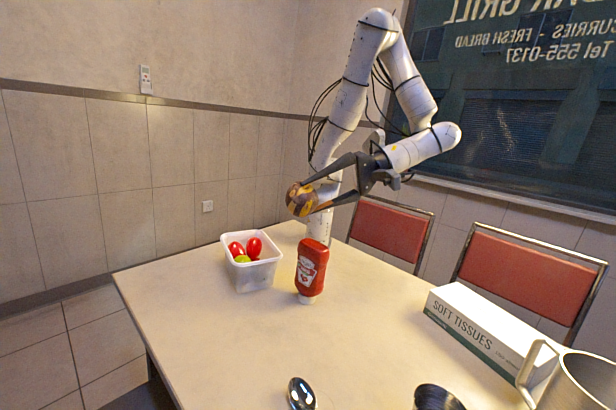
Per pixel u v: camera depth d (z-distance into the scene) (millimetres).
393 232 1208
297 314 619
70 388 1086
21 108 1210
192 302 621
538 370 467
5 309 1370
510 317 580
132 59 1462
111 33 1365
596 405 310
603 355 1232
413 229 1150
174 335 526
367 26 607
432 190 1655
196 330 544
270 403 421
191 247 2088
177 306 603
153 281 679
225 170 2115
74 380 1118
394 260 1910
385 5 1687
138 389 680
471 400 460
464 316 573
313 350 526
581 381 391
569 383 338
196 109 1803
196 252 838
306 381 462
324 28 2032
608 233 1165
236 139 2107
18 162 1252
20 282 1383
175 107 1699
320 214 889
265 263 661
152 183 1730
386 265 883
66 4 1220
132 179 1635
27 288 1411
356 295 711
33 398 1036
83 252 1554
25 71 1186
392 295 727
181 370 458
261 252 804
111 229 1629
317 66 2131
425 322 637
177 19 1566
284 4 2076
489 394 475
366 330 593
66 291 1547
